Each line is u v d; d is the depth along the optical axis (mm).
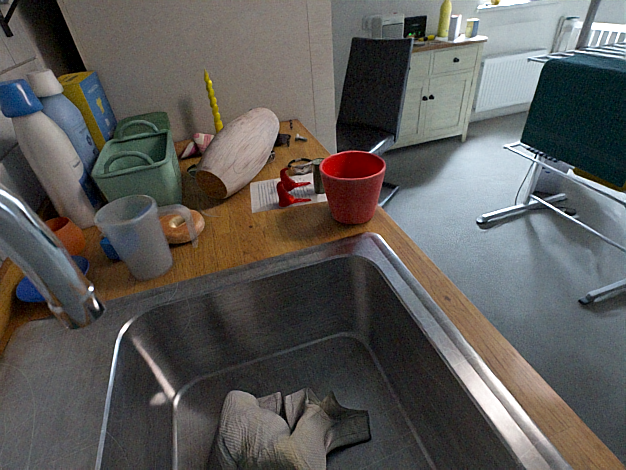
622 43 1542
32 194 629
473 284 1649
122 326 448
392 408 503
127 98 897
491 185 2354
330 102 1067
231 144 659
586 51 1530
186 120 972
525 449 295
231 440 404
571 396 1191
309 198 671
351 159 603
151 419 450
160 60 871
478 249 1845
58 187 598
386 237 553
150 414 452
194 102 951
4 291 478
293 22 912
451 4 2638
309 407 449
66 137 593
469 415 345
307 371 562
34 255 172
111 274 539
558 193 2169
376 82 2006
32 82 632
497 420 316
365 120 2098
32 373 401
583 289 1564
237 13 863
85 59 823
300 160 813
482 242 1888
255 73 956
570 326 1415
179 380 548
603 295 1499
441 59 2469
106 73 852
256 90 982
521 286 1612
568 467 280
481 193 2284
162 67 881
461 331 400
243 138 675
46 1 943
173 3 813
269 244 565
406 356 459
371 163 589
